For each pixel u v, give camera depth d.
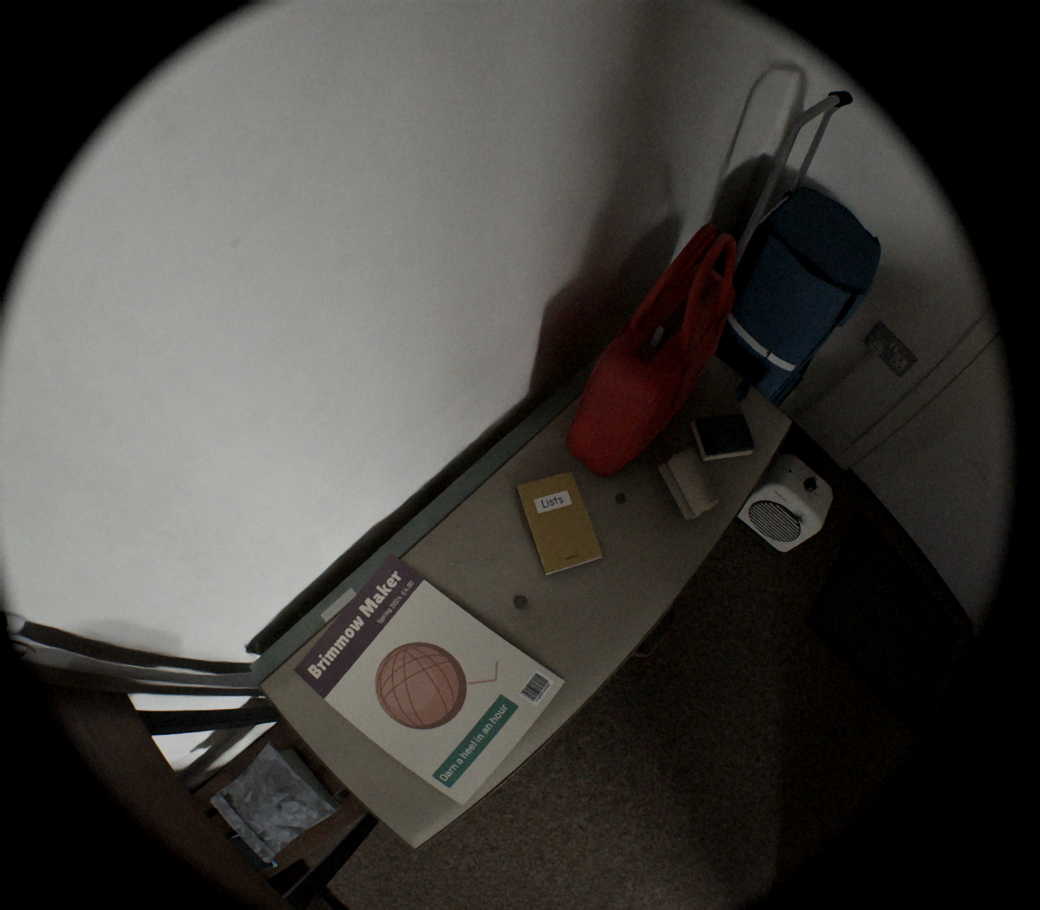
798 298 0.635
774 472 0.947
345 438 0.434
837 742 0.827
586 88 0.307
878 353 0.854
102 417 0.201
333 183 0.231
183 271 0.195
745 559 1.071
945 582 0.990
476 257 0.392
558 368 0.747
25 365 0.136
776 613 1.006
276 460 0.372
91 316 0.160
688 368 0.499
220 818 0.606
